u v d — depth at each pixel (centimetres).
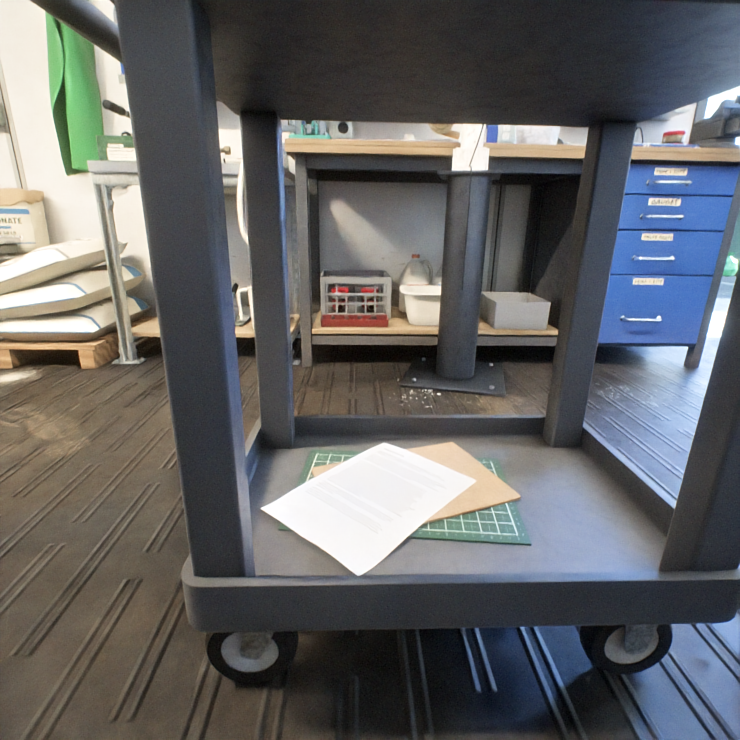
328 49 44.2
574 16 36.5
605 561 59.5
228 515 47.7
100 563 82.2
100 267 215.6
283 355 81.7
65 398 157.5
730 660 65.6
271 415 85.3
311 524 65.3
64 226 230.5
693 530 51.9
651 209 178.7
